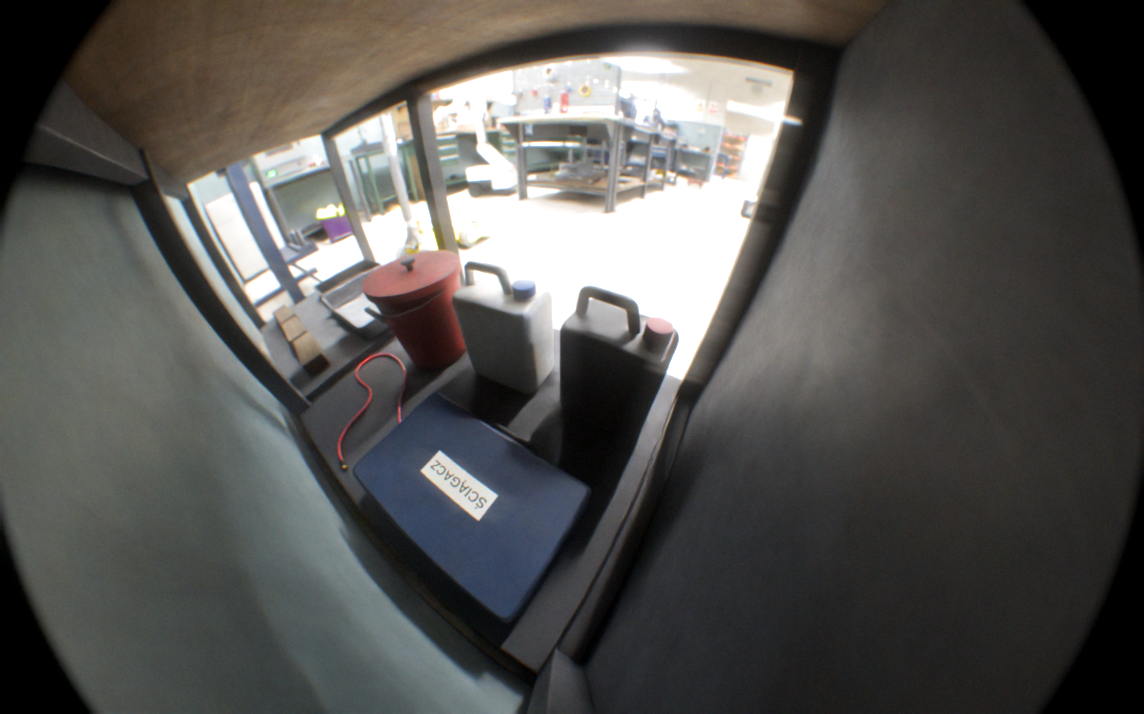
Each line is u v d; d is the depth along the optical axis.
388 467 0.375
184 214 0.479
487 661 0.307
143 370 0.109
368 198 2.671
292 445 0.479
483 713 0.173
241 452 0.248
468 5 0.165
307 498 0.352
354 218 1.004
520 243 1.761
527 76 1.794
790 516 0.107
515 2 0.171
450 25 0.206
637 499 0.464
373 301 0.469
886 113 0.075
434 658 0.230
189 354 0.233
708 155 5.207
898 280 0.077
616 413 0.476
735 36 0.184
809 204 0.222
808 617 0.060
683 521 0.279
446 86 0.419
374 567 0.353
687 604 0.156
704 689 0.079
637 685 0.132
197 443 0.160
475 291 0.493
